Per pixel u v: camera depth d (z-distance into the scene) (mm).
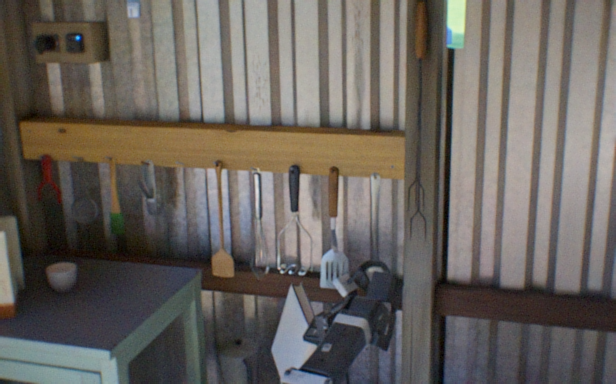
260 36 1820
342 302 1551
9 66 1941
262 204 1939
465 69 1705
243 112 1912
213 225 1997
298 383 1186
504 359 1868
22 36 1983
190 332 1923
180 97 1930
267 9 1798
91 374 1578
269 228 1952
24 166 2023
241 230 2005
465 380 1913
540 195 1759
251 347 1875
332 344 1278
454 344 1894
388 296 1431
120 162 1937
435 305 1832
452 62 1715
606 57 1636
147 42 1935
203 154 1864
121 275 1898
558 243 1752
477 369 1922
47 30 1916
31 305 1734
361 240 1889
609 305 1714
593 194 1718
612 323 1721
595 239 1750
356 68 1774
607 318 1721
